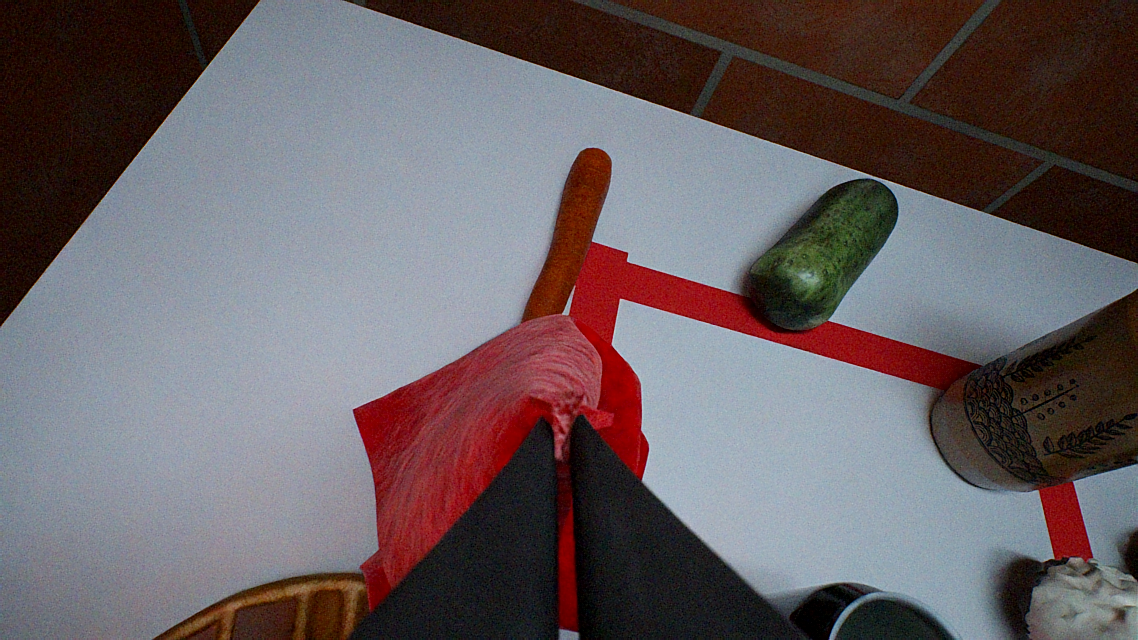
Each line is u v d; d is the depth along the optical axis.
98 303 0.292
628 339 0.354
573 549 0.280
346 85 0.397
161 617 0.239
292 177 0.353
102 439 0.264
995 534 0.350
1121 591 0.281
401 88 0.408
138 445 0.266
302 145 0.365
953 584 0.328
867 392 0.378
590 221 0.363
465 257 0.355
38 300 0.286
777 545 0.315
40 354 0.274
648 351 0.354
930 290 0.437
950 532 0.344
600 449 0.115
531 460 0.111
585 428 0.126
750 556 0.309
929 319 0.422
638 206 0.408
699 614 0.068
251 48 0.393
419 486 0.188
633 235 0.394
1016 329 0.439
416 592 0.074
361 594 0.226
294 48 0.402
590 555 0.083
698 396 0.347
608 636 0.067
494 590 0.074
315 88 0.390
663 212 0.410
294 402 0.291
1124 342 0.268
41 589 0.234
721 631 0.065
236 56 0.387
